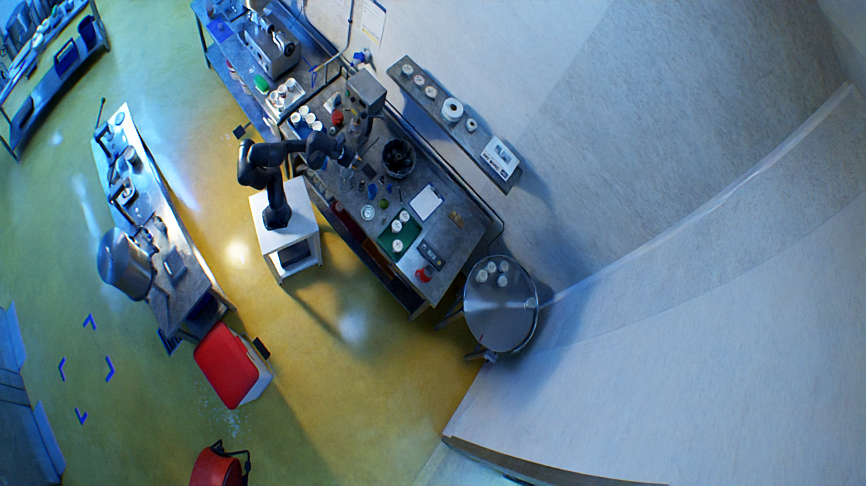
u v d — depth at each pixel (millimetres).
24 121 1473
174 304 1565
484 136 2030
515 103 1785
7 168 1291
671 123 1244
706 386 762
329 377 2457
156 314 1486
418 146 2460
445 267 2258
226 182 2733
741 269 879
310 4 2417
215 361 1646
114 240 1085
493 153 1895
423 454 2440
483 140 2015
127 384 1681
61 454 917
